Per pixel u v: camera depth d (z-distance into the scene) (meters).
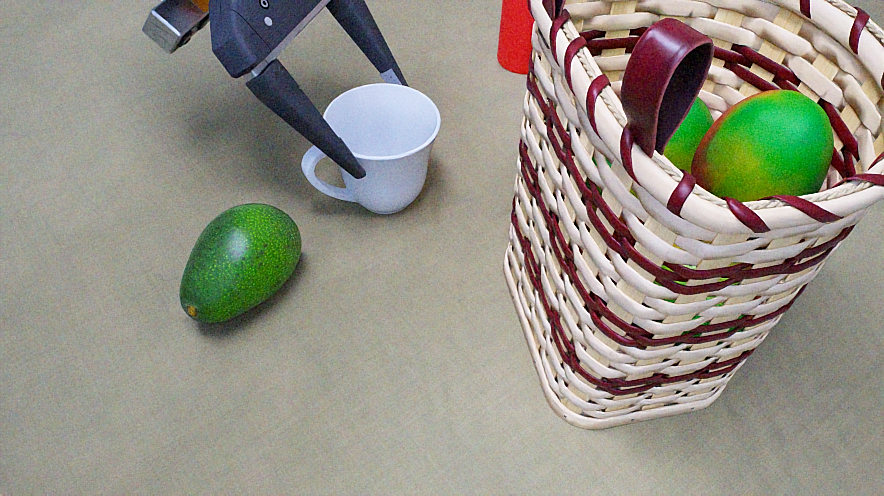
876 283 0.540
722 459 0.443
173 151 0.618
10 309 0.504
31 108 0.652
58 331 0.493
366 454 0.439
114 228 0.558
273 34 0.449
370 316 0.508
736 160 0.369
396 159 0.501
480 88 0.689
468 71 0.707
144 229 0.558
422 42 0.739
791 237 0.299
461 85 0.691
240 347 0.488
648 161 0.286
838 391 0.477
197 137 0.631
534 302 0.473
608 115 0.304
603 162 0.324
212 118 0.649
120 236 0.552
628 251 0.325
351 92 0.548
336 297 0.519
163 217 0.567
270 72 0.446
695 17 0.425
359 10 0.526
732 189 0.376
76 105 0.657
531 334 0.487
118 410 0.455
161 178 0.596
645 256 0.318
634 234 0.316
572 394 0.435
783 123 0.353
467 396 0.468
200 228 0.560
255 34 0.438
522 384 0.475
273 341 0.492
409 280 0.531
